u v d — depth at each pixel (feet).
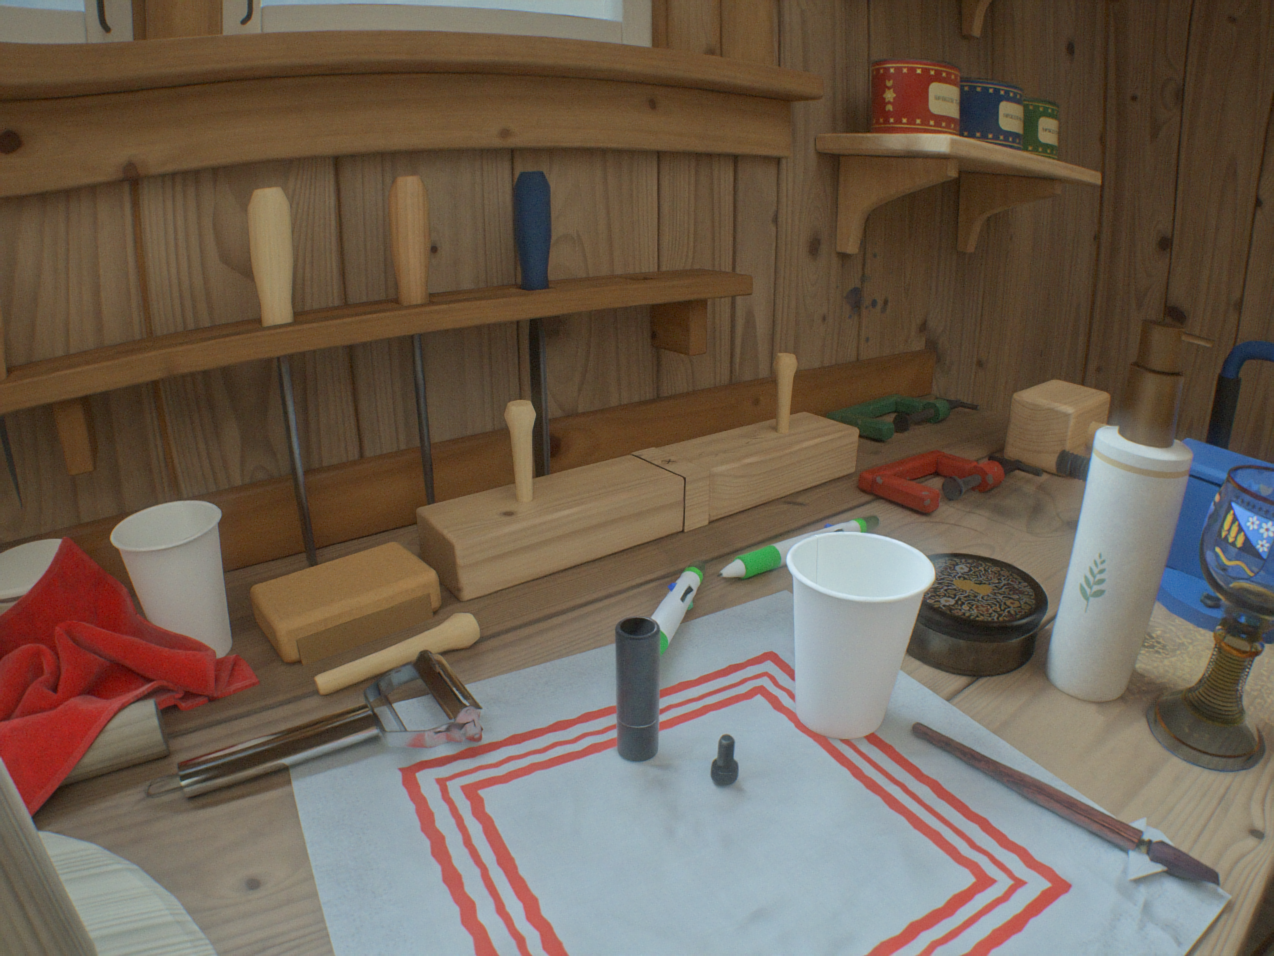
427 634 1.421
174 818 0.984
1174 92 3.435
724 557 1.832
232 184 1.548
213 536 1.340
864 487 2.189
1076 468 1.830
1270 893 3.549
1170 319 3.845
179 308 1.563
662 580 1.730
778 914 0.876
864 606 1.072
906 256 2.993
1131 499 1.108
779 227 2.551
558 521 1.719
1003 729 1.196
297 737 1.114
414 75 1.662
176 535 1.428
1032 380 3.976
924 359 3.150
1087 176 2.706
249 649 1.438
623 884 0.932
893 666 1.143
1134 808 0.976
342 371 1.848
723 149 2.252
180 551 1.261
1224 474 1.419
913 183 2.381
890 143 2.270
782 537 1.931
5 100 1.163
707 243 2.395
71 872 0.716
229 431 1.718
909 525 1.986
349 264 1.773
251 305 1.664
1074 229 3.881
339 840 0.981
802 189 2.557
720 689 1.338
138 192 1.431
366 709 1.181
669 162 2.221
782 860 0.963
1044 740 1.157
